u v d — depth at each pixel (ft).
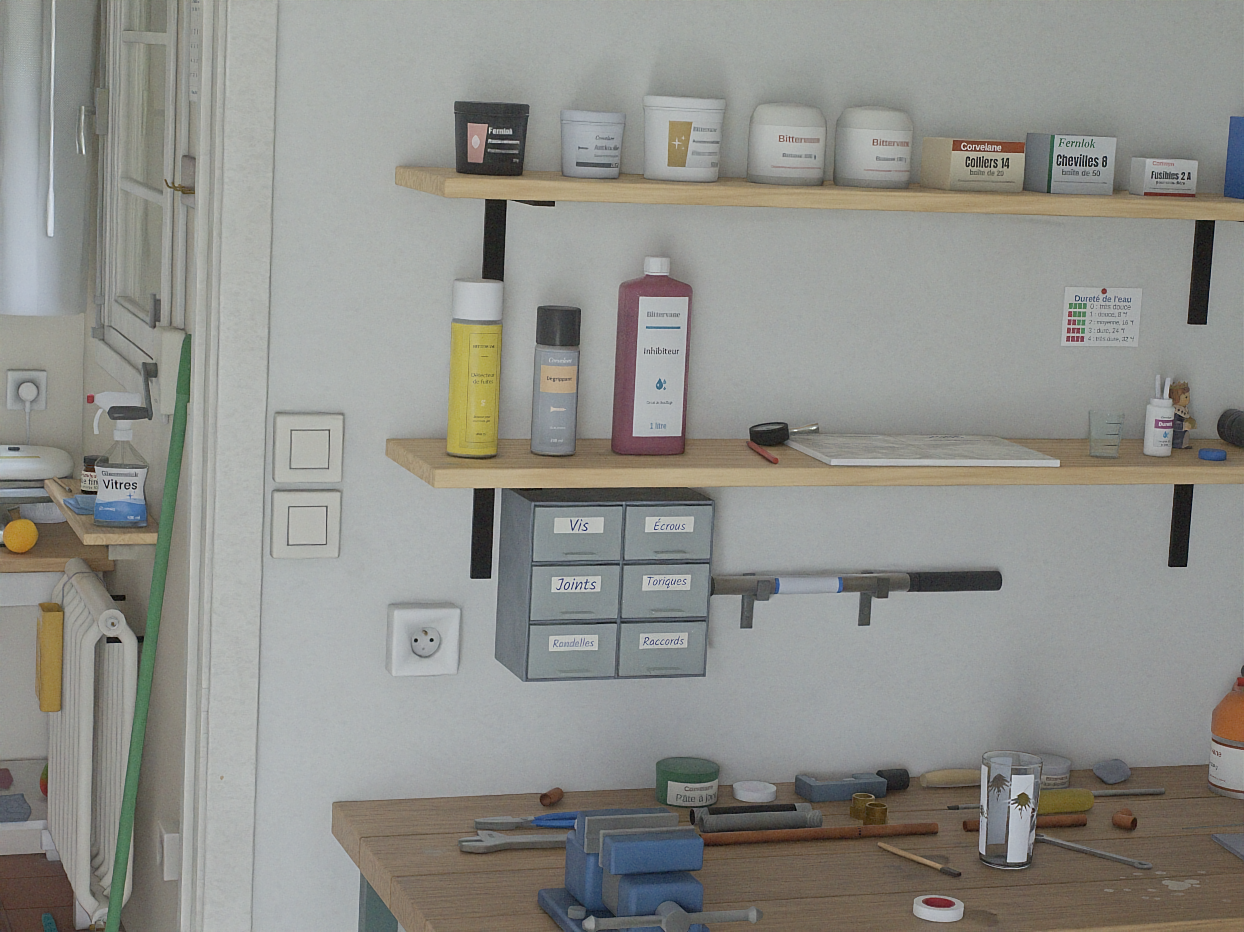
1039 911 9.662
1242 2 11.334
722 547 10.979
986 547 11.359
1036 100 11.106
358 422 10.415
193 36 14.397
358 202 10.279
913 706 11.369
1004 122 11.077
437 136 10.335
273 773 10.529
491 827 10.339
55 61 17.822
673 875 8.944
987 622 11.417
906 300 11.064
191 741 10.507
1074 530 11.479
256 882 10.578
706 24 10.605
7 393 18.624
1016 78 11.062
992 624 11.426
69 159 17.963
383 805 10.597
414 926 9.379
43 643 16.343
